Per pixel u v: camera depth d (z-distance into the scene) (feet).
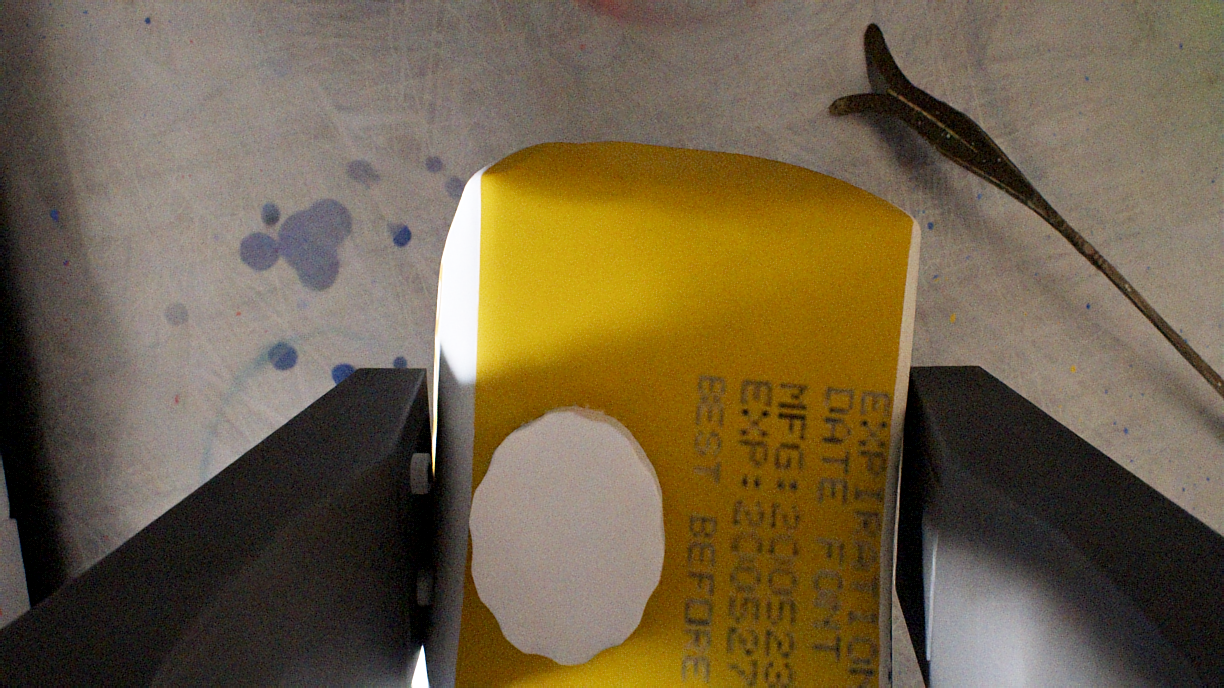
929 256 1.056
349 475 0.390
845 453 0.420
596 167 0.422
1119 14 1.066
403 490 0.419
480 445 0.415
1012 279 1.060
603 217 0.411
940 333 1.057
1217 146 1.070
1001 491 0.374
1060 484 0.376
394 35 1.031
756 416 0.415
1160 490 1.067
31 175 1.015
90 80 1.018
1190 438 1.068
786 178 0.435
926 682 0.429
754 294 0.413
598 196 0.412
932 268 1.056
